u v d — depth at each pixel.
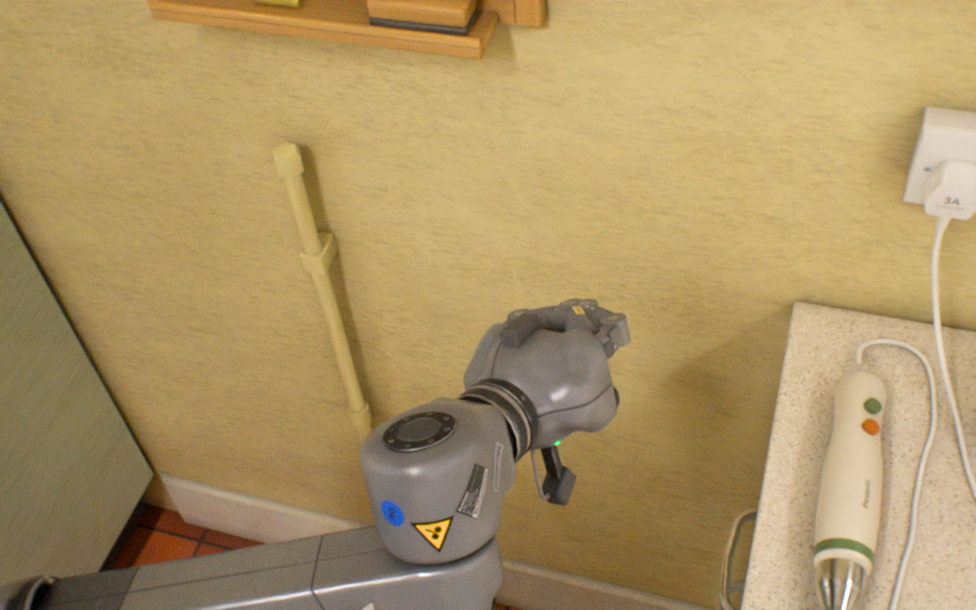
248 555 0.752
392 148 1.217
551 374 0.759
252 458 1.883
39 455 1.692
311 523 1.970
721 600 1.097
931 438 1.061
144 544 2.111
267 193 1.341
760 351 1.280
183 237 1.464
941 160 0.968
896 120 0.992
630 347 1.347
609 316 0.803
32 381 1.645
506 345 0.773
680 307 1.266
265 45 1.160
